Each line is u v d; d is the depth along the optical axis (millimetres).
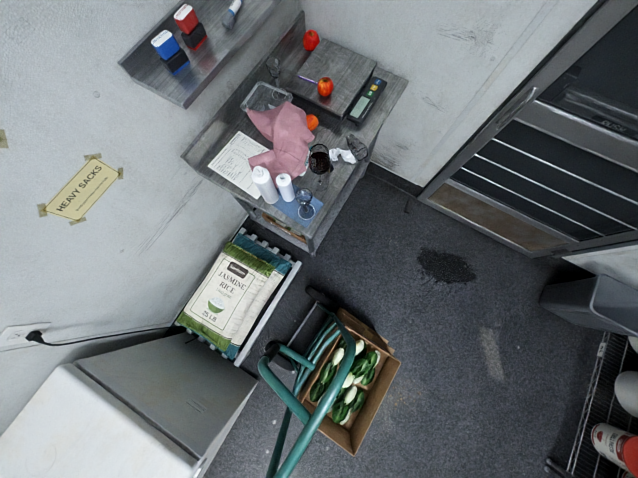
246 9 717
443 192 1666
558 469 1402
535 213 1532
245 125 1050
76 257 780
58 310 819
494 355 1624
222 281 1297
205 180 1139
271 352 692
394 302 1714
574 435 1507
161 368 1130
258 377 1597
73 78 561
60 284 779
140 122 742
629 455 1220
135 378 982
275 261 1485
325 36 1159
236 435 1515
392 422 1528
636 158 898
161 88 644
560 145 1007
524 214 1441
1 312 674
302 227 930
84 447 773
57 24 500
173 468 757
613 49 706
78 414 796
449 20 861
